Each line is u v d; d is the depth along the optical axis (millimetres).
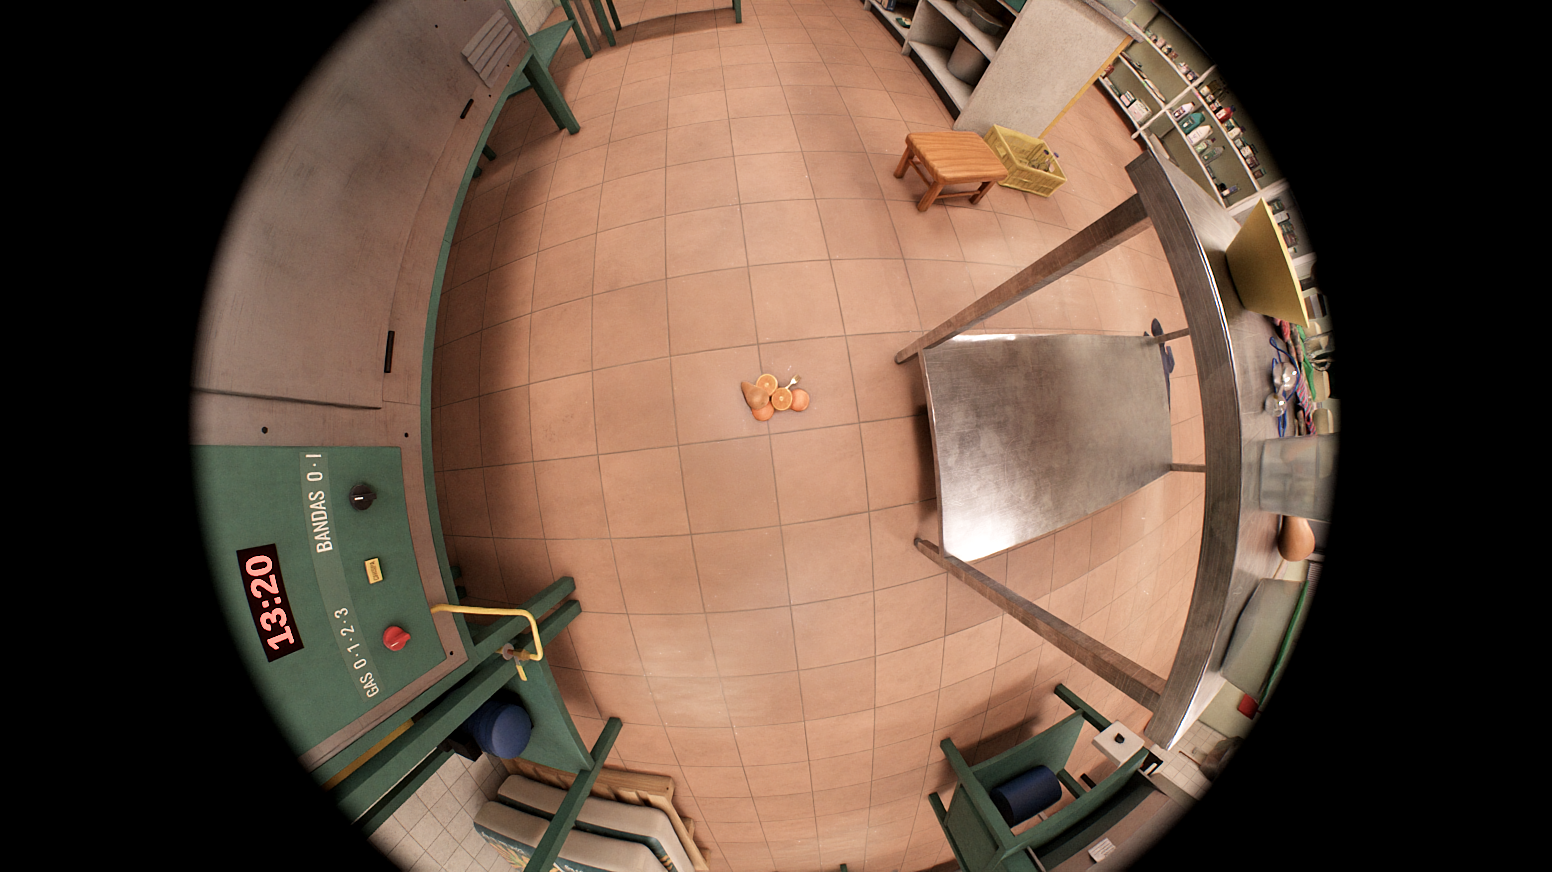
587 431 994
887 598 966
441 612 414
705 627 959
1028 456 794
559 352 1009
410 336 434
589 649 948
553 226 1040
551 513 978
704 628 959
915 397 1004
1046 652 942
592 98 1093
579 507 980
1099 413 803
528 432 993
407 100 232
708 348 1010
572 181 1054
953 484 790
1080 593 958
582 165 1060
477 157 529
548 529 974
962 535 782
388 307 357
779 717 936
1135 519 975
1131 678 181
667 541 976
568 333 1013
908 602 965
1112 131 1152
